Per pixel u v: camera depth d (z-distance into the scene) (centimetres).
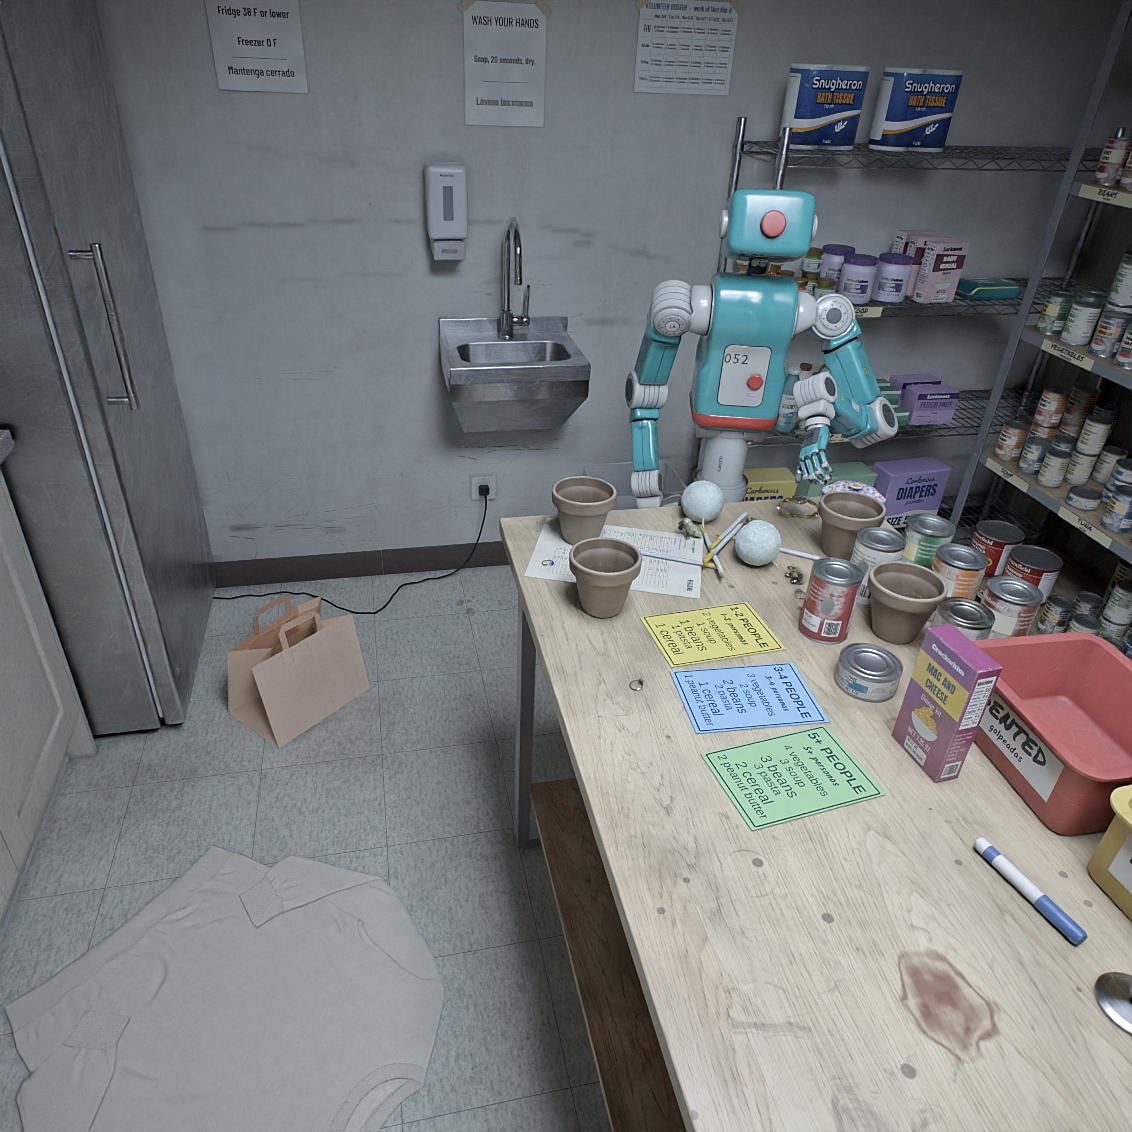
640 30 226.9
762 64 238.2
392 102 223.5
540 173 240.5
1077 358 239.5
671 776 105.6
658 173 247.5
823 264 259.5
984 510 326.1
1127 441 278.9
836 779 106.1
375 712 238.2
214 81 212.8
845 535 147.4
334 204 233.3
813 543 156.9
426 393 267.4
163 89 211.4
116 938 176.1
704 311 161.1
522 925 183.4
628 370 278.2
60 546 192.0
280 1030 161.3
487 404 241.5
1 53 144.1
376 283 246.6
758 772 106.5
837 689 121.4
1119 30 218.9
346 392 261.7
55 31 168.8
